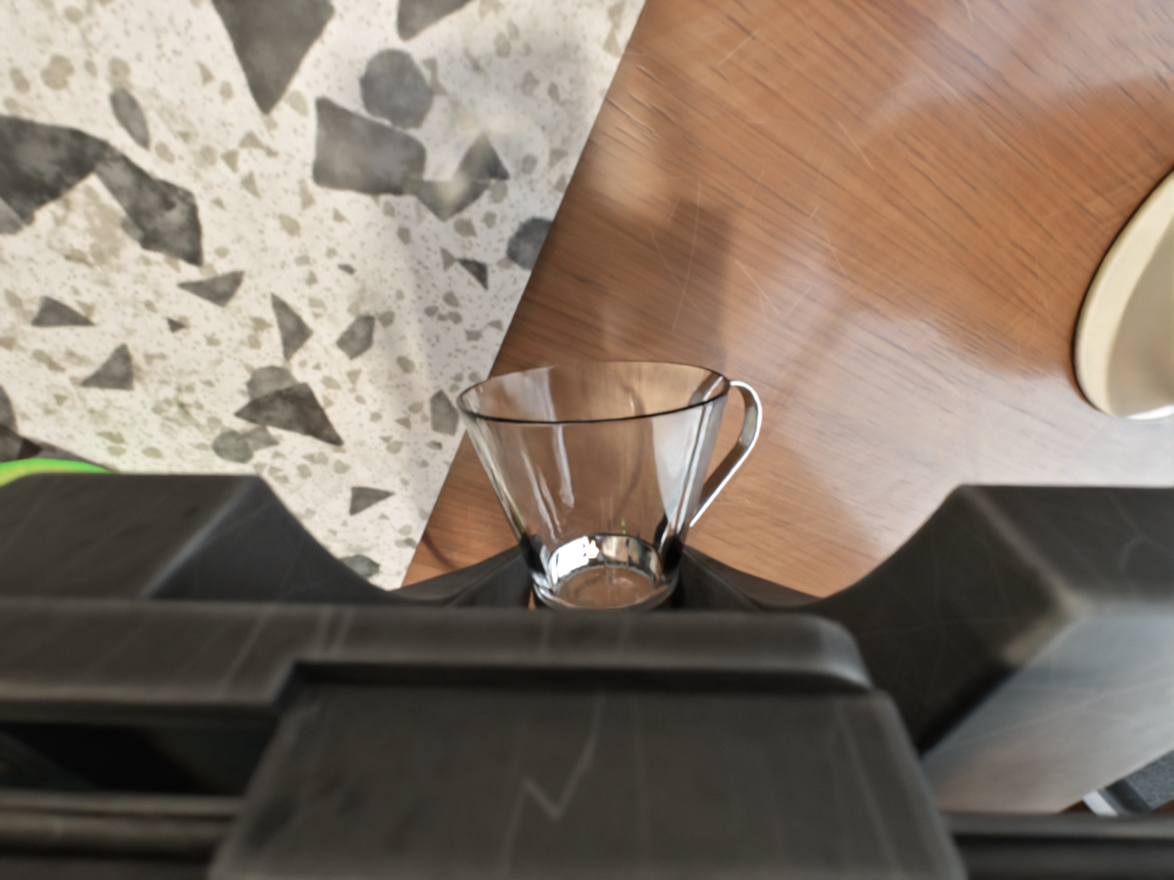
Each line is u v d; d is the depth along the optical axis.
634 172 0.154
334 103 0.134
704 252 0.169
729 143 0.153
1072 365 0.210
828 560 0.253
